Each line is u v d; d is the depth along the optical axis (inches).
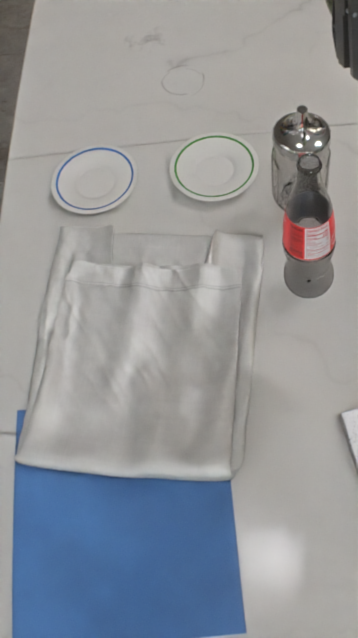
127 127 40.99
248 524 28.13
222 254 35.68
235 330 32.59
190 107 41.89
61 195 37.40
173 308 33.74
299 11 47.13
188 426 30.06
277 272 35.28
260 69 43.77
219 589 26.41
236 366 31.63
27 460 28.82
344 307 34.12
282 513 28.40
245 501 28.70
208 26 46.25
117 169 38.69
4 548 27.23
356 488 29.01
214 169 38.84
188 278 34.44
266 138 40.42
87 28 46.36
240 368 31.88
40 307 34.07
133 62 44.27
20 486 28.70
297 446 30.12
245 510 28.47
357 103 42.04
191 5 47.60
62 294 33.95
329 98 42.28
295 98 42.28
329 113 41.56
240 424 30.28
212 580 26.62
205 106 41.92
